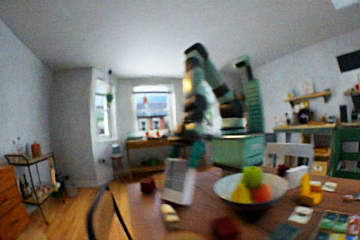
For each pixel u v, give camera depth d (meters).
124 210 1.588
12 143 0.926
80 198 1.768
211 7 1.209
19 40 0.799
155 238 0.306
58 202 1.470
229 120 0.751
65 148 2.187
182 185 0.394
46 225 0.855
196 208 0.463
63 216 1.163
